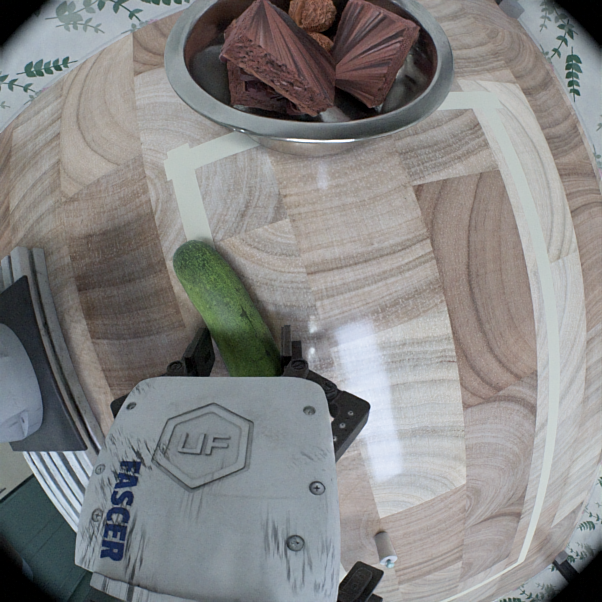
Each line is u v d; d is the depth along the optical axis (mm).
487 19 188
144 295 215
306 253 214
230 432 93
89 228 209
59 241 209
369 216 212
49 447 179
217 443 87
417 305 218
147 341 218
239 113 126
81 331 217
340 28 140
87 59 189
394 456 230
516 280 218
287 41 120
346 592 143
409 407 226
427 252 215
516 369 225
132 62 193
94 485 64
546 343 224
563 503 253
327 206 211
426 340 221
